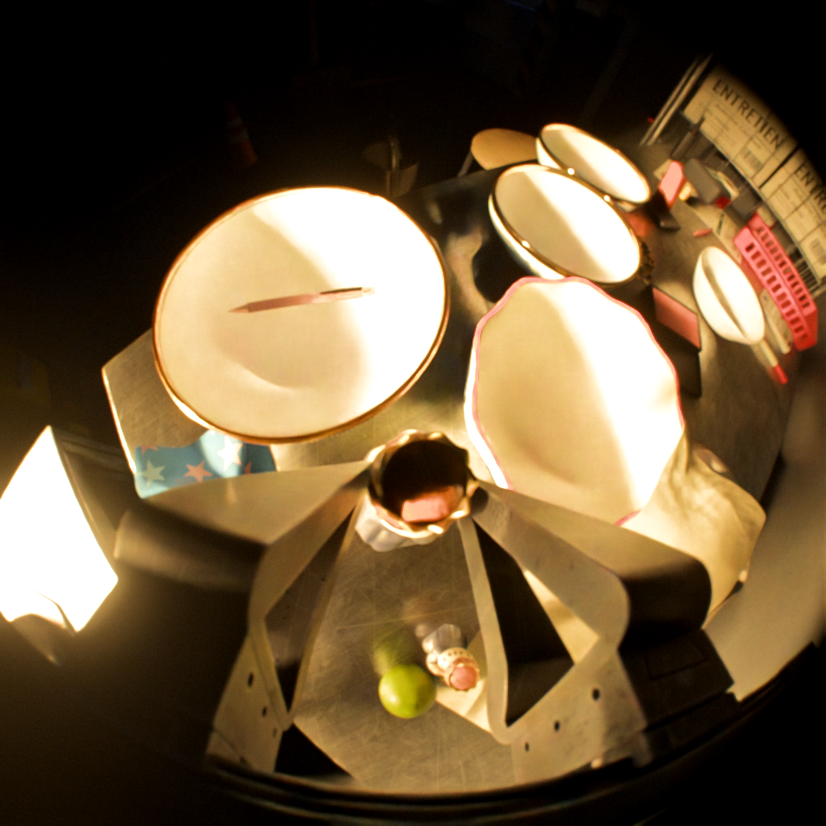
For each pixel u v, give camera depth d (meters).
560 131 0.414
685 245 0.468
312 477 0.069
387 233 0.295
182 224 1.395
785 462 0.368
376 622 0.278
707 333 0.413
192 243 0.246
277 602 0.062
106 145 1.631
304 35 2.285
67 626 0.226
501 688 0.055
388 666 0.267
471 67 2.073
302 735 0.595
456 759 0.238
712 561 0.215
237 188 1.481
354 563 0.291
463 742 0.246
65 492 0.279
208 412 0.230
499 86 2.050
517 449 0.320
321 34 2.226
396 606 0.284
